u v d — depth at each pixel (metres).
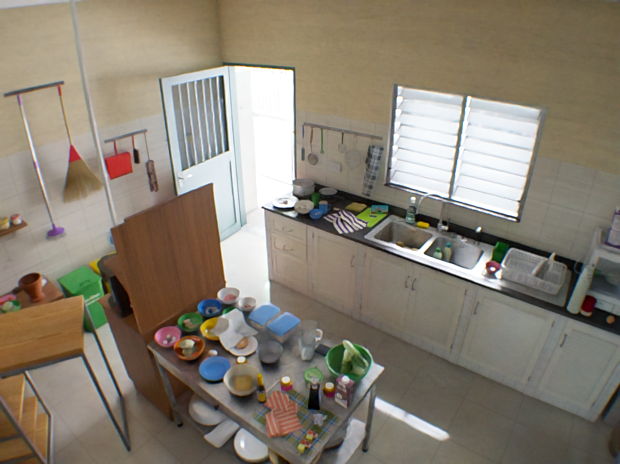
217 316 2.471
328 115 3.644
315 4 3.257
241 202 5.041
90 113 1.645
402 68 3.053
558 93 2.466
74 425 2.539
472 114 2.979
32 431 2.194
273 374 2.074
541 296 2.552
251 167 5.298
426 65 2.931
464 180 3.204
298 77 3.669
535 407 2.739
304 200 3.672
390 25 2.963
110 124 3.373
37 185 2.984
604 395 2.455
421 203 3.436
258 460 2.148
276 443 1.722
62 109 2.892
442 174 3.306
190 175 3.983
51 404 2.672
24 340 1.947
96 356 3.140
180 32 3.647
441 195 3.150
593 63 2.263
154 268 2.178
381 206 3.572
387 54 3.077
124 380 2.940
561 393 2.659
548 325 2.538
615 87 2.238
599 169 2.488
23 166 2.844
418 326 3.239
